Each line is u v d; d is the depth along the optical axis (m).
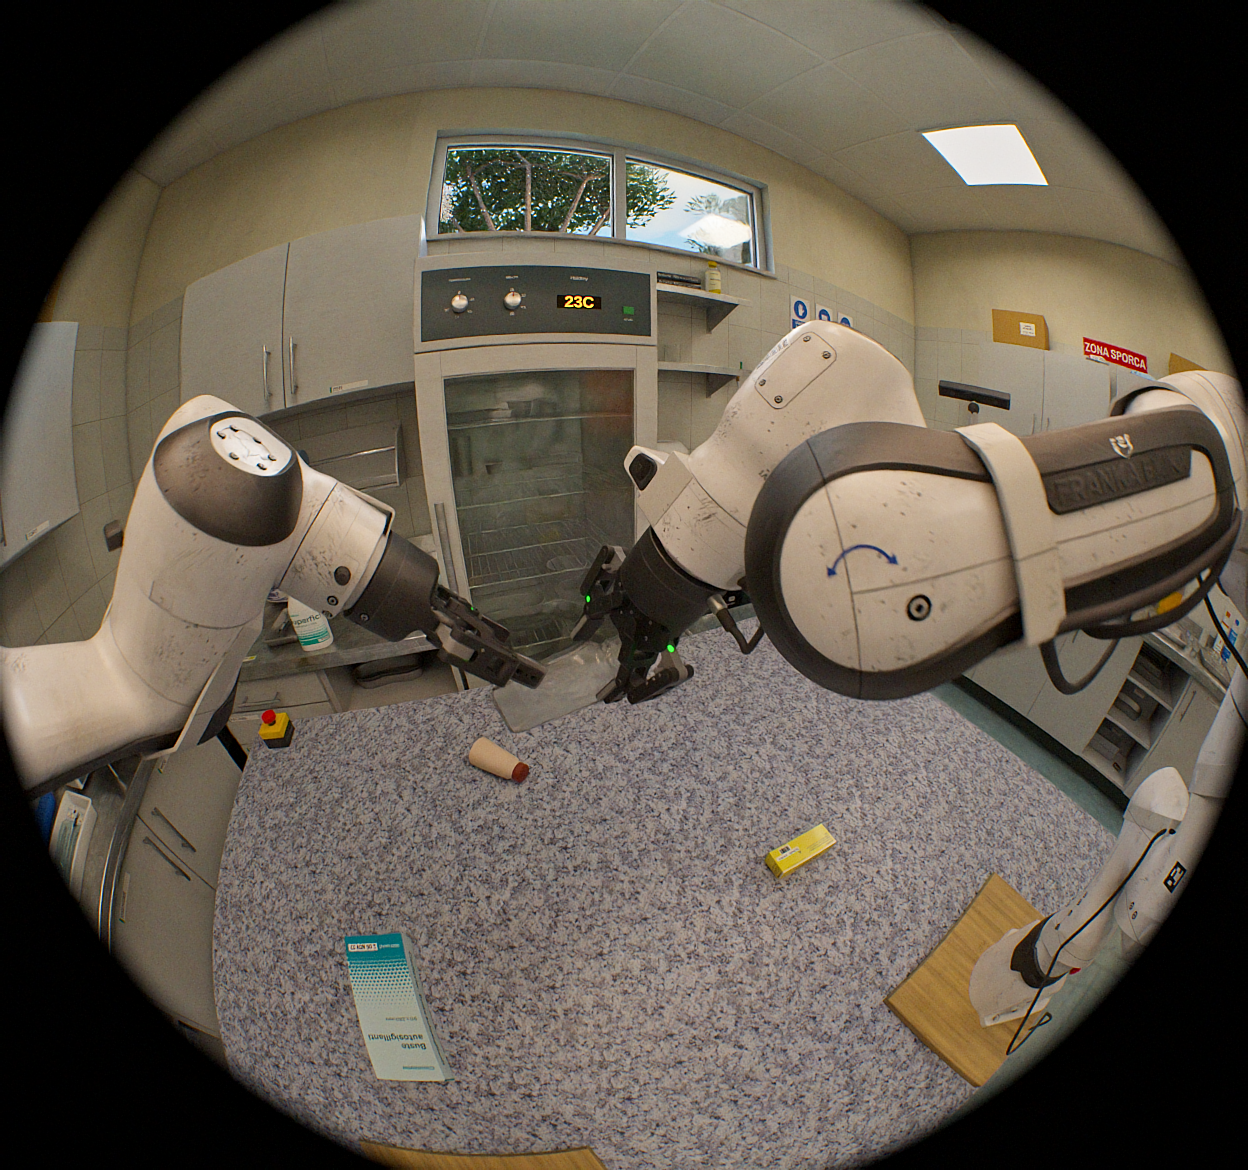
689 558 0.243
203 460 0.090
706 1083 0.170
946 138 0.524
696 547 0.238
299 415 1.036
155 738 0.082
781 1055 0.192
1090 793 0.771
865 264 1.678
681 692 0.906
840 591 0.105
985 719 1.520
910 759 0.638
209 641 0.108
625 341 0.879
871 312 1.828
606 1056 0.220
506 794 0.636
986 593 0.083
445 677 1.148
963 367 1.789
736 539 0.227
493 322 0.745
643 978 0.336
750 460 0.207
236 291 0.550
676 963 0.356
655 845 0.547
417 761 0.684
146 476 0.072
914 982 0.222
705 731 0.787
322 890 0.373
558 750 0.744
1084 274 0.612
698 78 0.686
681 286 1.187
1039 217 0.618
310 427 1.073
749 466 0.209
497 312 0.739
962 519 0.085
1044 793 0.425
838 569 0.105
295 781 0.564
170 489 0.077
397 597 0.242
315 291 0.692
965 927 0.265
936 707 0.760
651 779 0.678
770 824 0.566
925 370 2.083
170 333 0.580
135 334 0.444
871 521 0.098
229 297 0.545
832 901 0.409
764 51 0.429
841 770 0.651
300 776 0.580
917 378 2.168
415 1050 0.164
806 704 0.839
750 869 0.491
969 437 0.085
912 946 0.289
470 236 1.011
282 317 0.676
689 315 1.472
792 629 0.121
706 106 0.893
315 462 1.054
